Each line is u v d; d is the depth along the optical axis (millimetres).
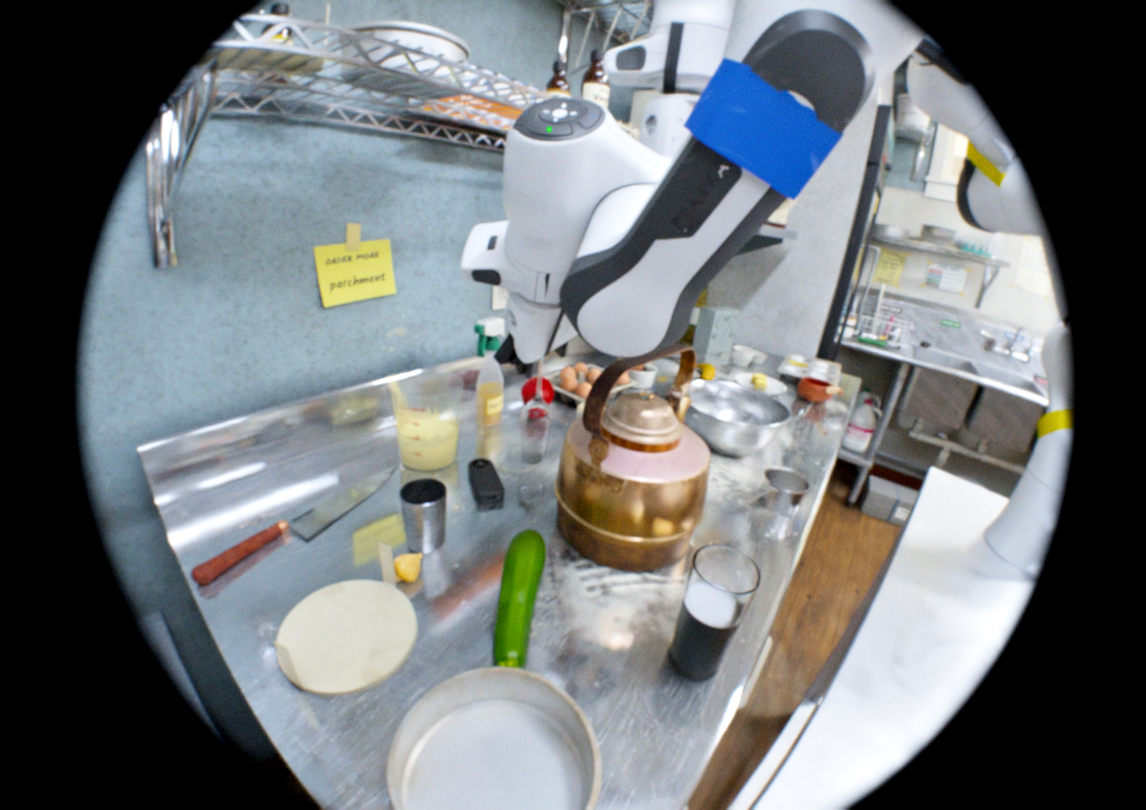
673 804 315
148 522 572
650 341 314
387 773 276
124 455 525
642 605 516
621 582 548
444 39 456
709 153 210
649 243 257
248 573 480
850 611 1615
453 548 571
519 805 305
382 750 331
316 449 737
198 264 546
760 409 954
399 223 779
